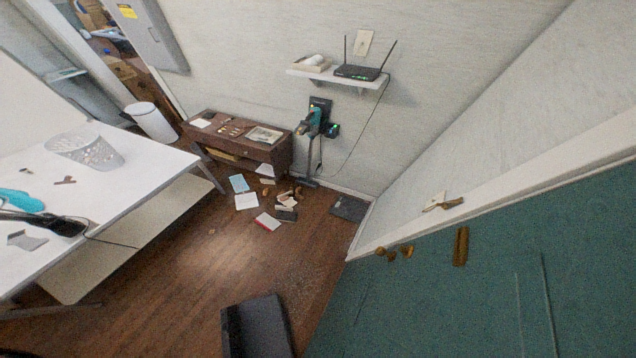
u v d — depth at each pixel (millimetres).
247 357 1170
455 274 409
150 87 2422
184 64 1425
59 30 1768
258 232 1801
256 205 1975
